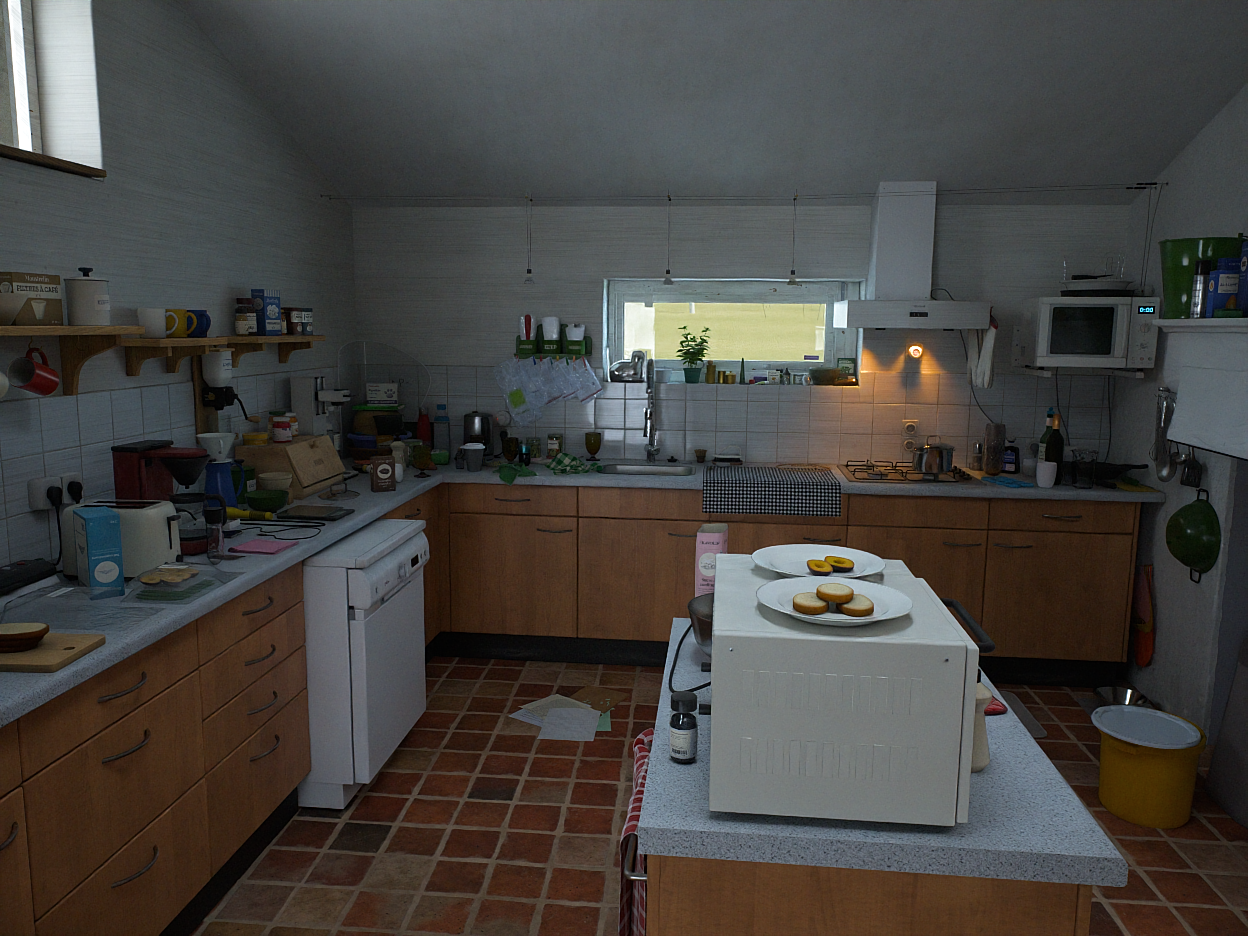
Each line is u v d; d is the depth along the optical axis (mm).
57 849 1853
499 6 3164
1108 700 3993
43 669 1808
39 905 1807
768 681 1253
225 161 3540
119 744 2038
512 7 3166
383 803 3105
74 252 2730
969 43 3248
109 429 2892
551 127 3911
